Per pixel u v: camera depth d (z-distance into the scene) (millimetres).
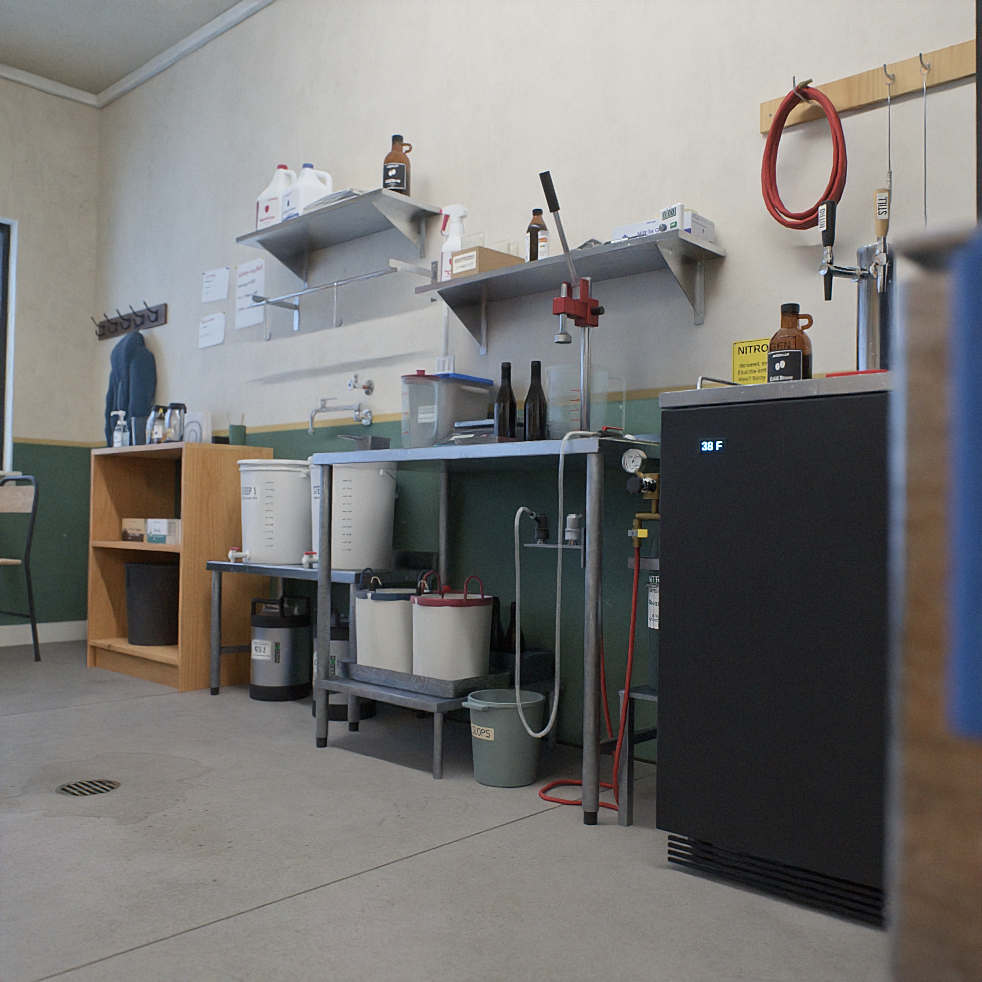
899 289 465
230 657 3746
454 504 3181
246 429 3903
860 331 1929
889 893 464
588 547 2116
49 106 4889
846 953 1487
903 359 462
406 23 3409
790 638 1672
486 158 3121
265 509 3397
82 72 4773
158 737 2856
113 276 4924
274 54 3974
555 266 2632
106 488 4174
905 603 459
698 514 1803
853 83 2274
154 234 4637
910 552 458
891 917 461
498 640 3031
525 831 2053
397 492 3292
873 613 1574
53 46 4506
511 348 3025
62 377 4941
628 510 2706
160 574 3948
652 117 2683
